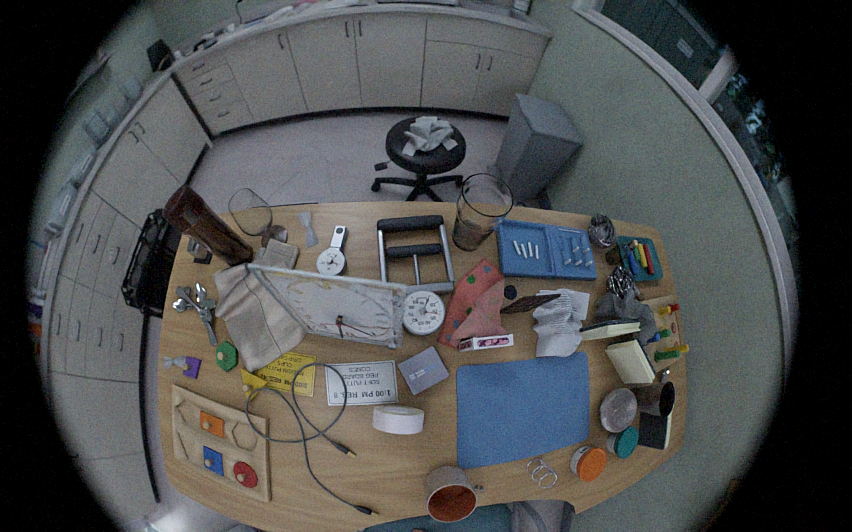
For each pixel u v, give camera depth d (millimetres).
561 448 370
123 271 832
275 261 472
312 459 354
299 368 409
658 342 420
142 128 760
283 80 1271
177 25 695
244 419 354
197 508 694
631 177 709
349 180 1478
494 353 436
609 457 353
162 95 840
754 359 177
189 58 791
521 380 418
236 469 313
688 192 444
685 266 490
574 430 381
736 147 214
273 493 316
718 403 272
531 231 517
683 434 345
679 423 360
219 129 1520
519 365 428
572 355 435
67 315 363
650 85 460
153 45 542
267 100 1399
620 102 652
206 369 389
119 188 723
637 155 650
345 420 385
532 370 425
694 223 439
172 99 954
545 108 1023
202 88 1091
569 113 1031
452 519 269
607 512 547
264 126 1682
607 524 504
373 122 1684
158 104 839
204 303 421
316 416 383
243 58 1004
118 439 512
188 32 832
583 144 980
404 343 437
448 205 538
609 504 562
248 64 1063
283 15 893
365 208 526
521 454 368
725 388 262
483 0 1052
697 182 397
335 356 423
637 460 340
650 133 551
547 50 1034
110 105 551
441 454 371
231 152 1580
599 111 800
